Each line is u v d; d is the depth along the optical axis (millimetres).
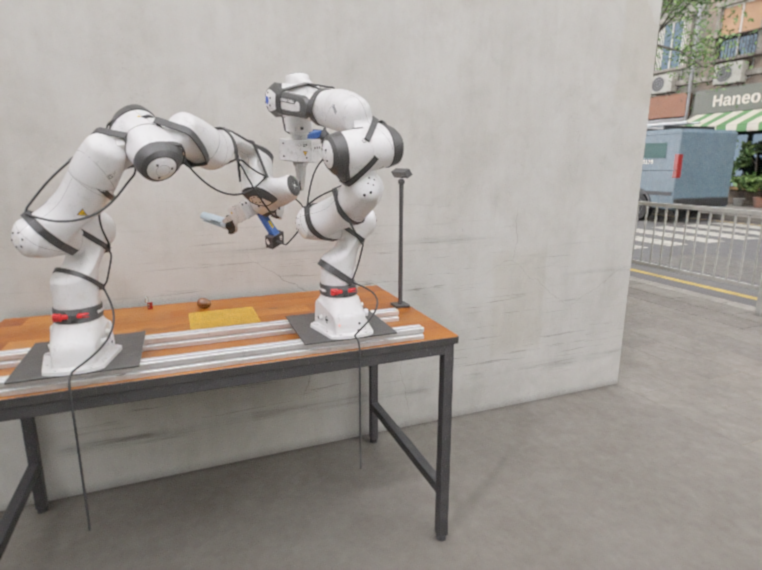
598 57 2620
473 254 2592
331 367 1550
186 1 1894
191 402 2216
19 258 1870
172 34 1900
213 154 1346
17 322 1827
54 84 1800
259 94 2055
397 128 2300
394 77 2246
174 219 2036
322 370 1541
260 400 2332
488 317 2710
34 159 1824
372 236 2366
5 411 1256
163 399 2169
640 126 2818
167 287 2080
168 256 2056
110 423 2110
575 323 2948
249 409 2321
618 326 3082
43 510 2012
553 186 2687
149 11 1858
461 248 2558
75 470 2098
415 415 2668
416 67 2273
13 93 1763
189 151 1302
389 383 2568
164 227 2028
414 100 2302
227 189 2086
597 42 2598
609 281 2977
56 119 1823
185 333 1586
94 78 1839
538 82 2520
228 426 2301
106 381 1328
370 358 1592
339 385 2466
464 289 2616
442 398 1731
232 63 1995
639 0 2639
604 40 2612
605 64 2645
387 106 2262
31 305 1916
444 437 1763
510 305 2747
